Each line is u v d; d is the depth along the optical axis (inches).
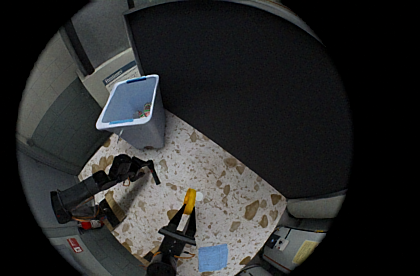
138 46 17.64
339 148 4.63
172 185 24.28
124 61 26.46
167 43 13.58
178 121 31.49
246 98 13.08
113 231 18.70
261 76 9.32
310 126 7.82
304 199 14.04
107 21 13.76
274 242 29.64
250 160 22.44
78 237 17.78
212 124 23.29
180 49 13.39
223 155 26.88
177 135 29.61
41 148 26.97
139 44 16.94
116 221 19.36
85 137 54.39
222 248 16.74
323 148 7.14
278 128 12.17
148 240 18.42
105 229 35.33
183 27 9.79
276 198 20.93
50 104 25.21
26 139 16.01
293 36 3.47
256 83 10.44
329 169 6.89
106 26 14.91
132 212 21.40
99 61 21.86
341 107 3.00
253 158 21.15
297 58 4.79
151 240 18.46
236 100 14.57
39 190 15.67
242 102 14.06
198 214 21.27
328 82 3.33
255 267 27.03
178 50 13.76
